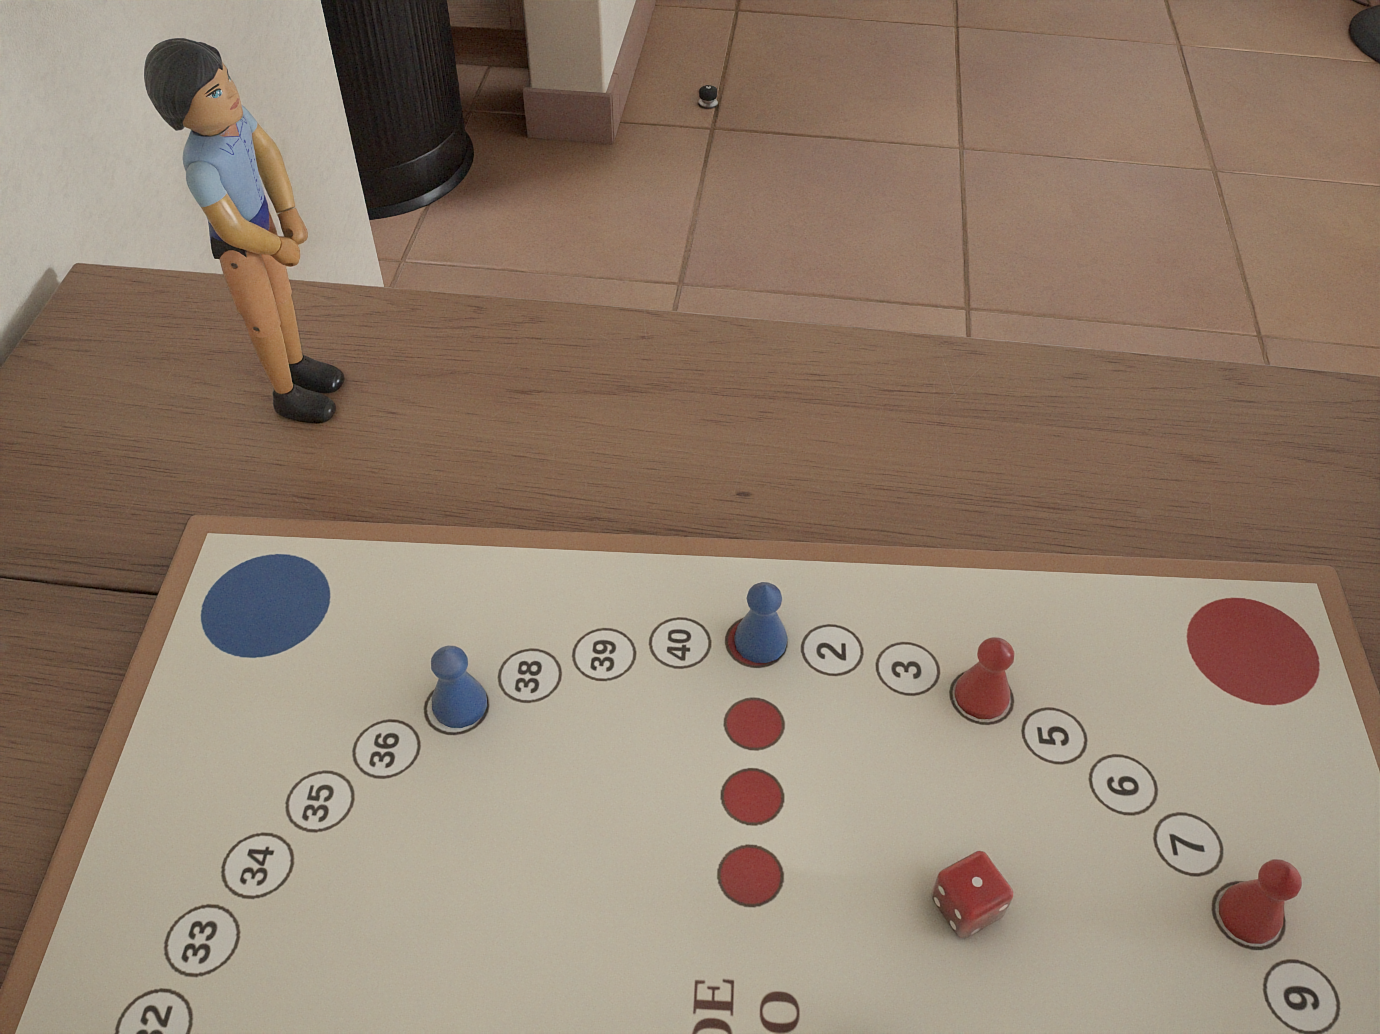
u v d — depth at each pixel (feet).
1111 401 1.601
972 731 1.233
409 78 5.577
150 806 1.169
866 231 5.941
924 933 1.097
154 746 1.211
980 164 6.326
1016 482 1.507
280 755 1.207
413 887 1.120
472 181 6.181
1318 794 1.189
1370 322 5.556
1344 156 6.438
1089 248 5.879
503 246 5.838
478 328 1.681
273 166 1.396
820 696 1.258
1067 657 1.292
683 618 1.320
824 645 1.299
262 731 1.224
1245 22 7.369
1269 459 1.537
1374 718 1.246
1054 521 1.467
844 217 6.012
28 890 1.153
